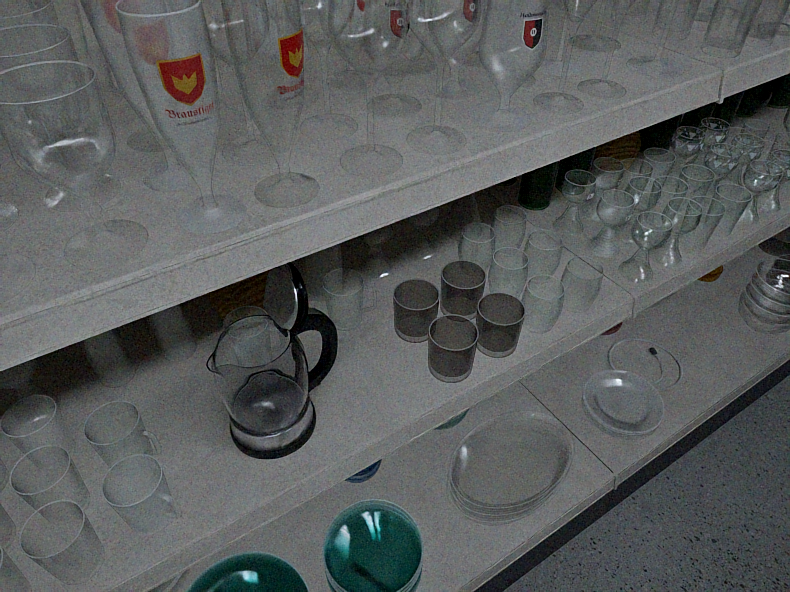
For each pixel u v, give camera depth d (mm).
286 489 829
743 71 857
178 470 849
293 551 1254
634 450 1443
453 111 724
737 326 1764
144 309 510
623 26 963
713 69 828
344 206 577
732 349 1694
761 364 1652
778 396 1768
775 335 1737
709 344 1708
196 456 867
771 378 1726
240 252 538
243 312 1024
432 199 636
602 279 1169
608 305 1113
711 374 1624
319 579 1212
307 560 1240
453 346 1033
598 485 1372
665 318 1788
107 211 560
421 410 930
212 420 914
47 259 505
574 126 708
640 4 1052
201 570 1224
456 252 1232
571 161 1517
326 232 580
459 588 1200
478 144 662
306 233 568
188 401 941
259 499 816
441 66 832
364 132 682
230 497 818
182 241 525
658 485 1547
